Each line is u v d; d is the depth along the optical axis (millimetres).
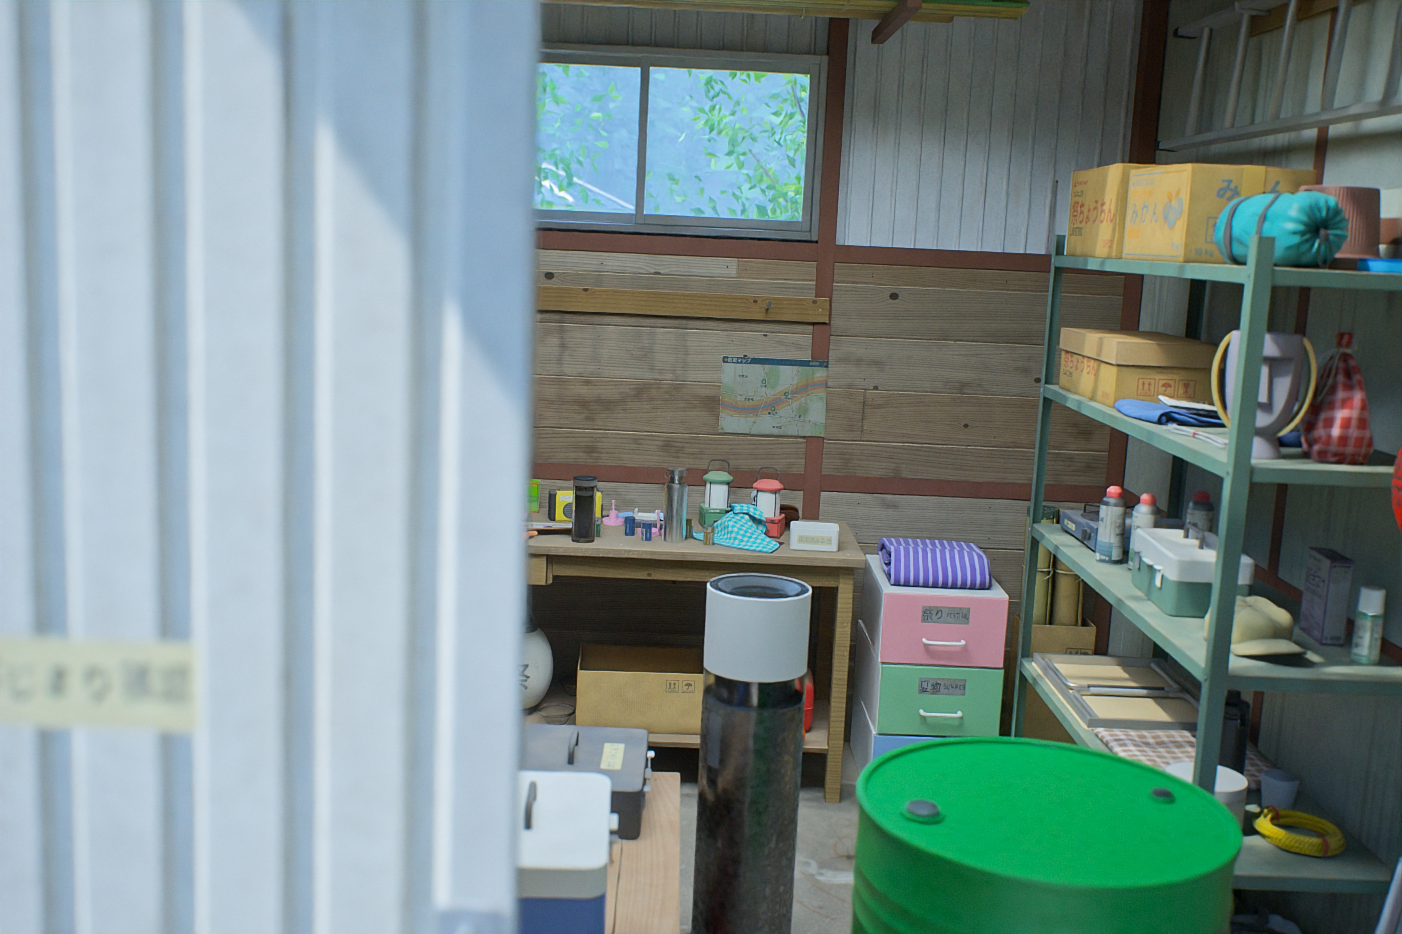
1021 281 4801
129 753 931
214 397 893
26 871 943
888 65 4775
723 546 4431
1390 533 3082
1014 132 4814
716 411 4862
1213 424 3356
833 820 4373
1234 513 2776
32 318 889
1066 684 4050
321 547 916
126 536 907
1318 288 3481
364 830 941
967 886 2037
